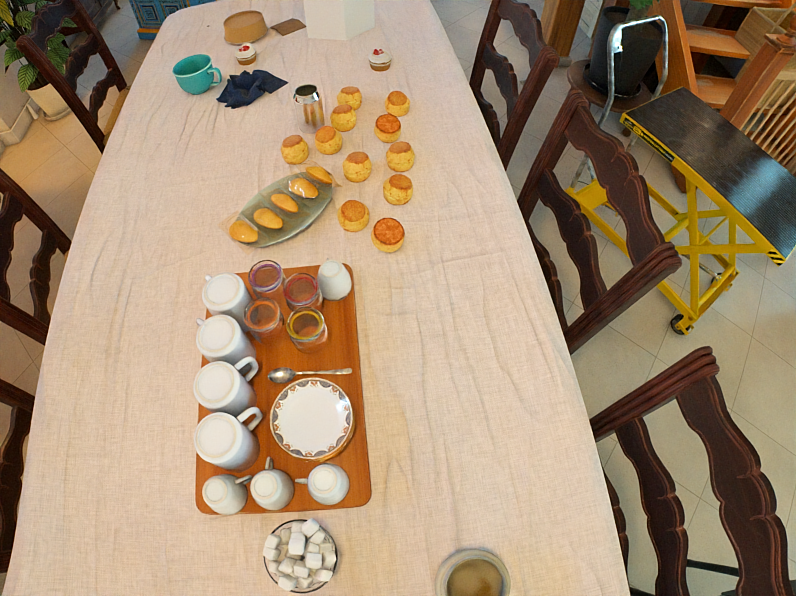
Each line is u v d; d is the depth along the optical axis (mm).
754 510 462
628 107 2001
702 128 1309
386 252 865
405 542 610
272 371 711
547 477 646
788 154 1982
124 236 880
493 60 1270
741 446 494
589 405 1480
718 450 532
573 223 927
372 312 800
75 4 1306
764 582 431
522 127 1132
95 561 566
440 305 808
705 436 557
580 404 690
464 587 571
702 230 1892
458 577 578
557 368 724
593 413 1465
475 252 859
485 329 780
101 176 950
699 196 2007
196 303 805
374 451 678
